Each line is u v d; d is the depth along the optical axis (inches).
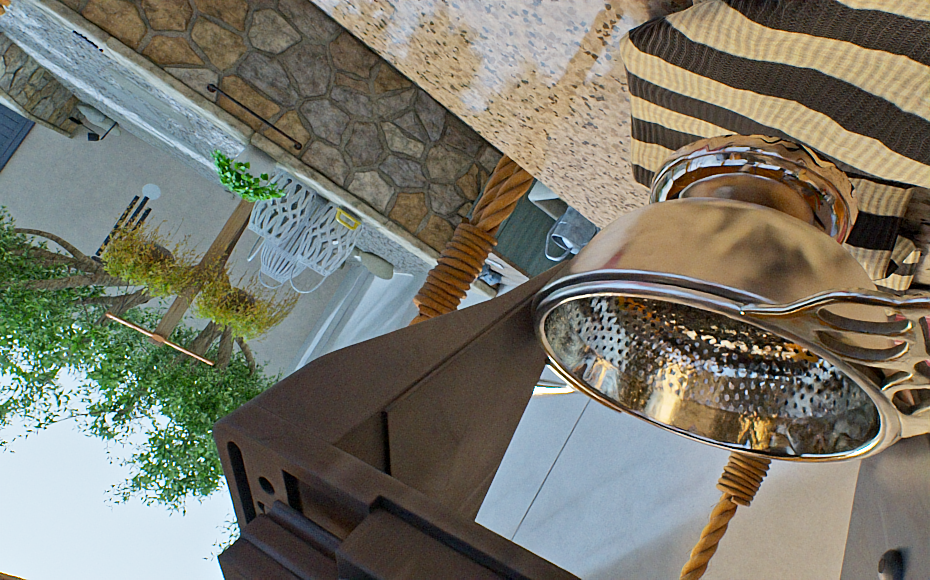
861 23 4.19
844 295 2.40
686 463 55.69
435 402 3.62
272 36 96.55
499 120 10.79
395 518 2.56
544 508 69.48
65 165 249.63
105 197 256.75
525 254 94.61
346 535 2.97
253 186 98.69
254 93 96.60
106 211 257.52
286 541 2.67
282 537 2.69
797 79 5.02
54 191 249.18
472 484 4.57
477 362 3.97
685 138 6.90
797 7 4.31
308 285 295.81
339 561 2.42
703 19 4.98
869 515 3.64
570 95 8.50
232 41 94.52
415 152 108.70
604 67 7.37
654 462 59.09
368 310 210.92
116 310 197.83
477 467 4.55
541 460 75.14
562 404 78.02
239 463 3.27
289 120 99.08
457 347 3.77
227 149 140.06
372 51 103.77
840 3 4.09
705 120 6.26
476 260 20.24
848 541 3.89
